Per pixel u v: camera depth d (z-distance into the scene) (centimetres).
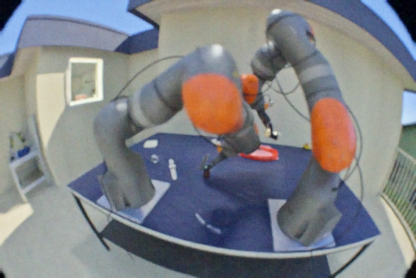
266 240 44.3
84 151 215.6
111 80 251.6
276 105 143.6
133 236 93.5
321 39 96.0
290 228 42.6
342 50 90.3
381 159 113.2
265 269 70.6
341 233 37.7
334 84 27.0
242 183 80.4
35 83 92.8
